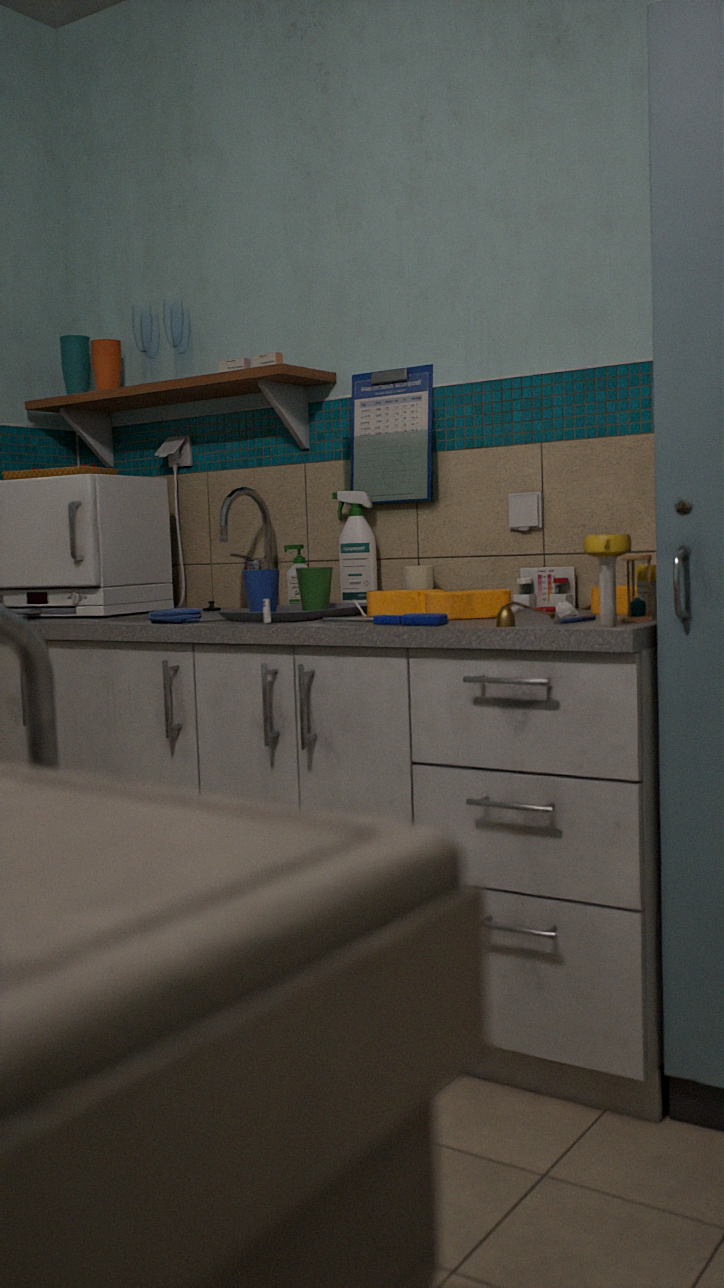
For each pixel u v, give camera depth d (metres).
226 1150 0.435
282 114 2.958
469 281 2.703
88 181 3.354
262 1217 0.453
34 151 3.320
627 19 2.449
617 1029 2.039
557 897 2.083
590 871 2.043
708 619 1.951
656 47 1.923
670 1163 1.947
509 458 2.680
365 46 2.807
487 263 2.674
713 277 1.901
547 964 2.105
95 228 3.354
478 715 2.143
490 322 2.681
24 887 0.509
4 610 1.450
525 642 2.055
